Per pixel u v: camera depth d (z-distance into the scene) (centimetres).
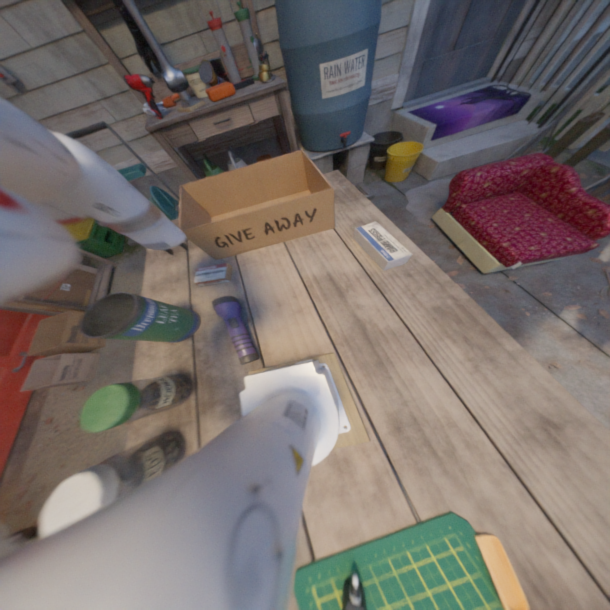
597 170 136.4
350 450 25.1
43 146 12.1
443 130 144.2
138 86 93.2
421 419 25.4
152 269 50.2
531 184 103.0
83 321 27.6
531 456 22.0
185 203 44.0
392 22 116.8
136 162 150.9
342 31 85.6
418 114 151.7
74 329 123.9
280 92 105.8
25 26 90.5
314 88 104.9
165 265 50.1
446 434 24.2
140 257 180.3
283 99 108.9
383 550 20.3
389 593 18.9
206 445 9.6
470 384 26.3
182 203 42.5
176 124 108.2
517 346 27.5
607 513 19.2
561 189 92.5
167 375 34.8
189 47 107.4
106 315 30.7
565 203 92.7
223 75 112.1
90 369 124.4
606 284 99.0
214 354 35.2
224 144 154.1
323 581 20.0
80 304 148.3
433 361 28.7
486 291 108.0
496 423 23.9
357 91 108.0
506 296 104.7
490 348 28.0
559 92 140.8
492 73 153.5
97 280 166.3
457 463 22.8
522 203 102.9
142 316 27.5
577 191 88.4
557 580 17.8
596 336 88.9
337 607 19.1
